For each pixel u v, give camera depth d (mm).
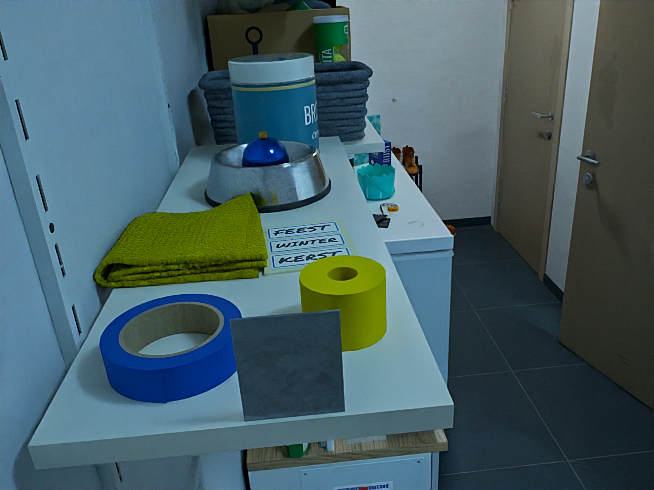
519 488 2206
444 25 3983
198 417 342
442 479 2269
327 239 568
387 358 386
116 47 627
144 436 330
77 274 464
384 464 1376
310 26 1316
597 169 2583
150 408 351
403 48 4023
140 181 681
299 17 1306
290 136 816
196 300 422
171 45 944
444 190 4482
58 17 468
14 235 365
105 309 468
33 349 378
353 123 1059
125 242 527
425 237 2293
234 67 795
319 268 415
